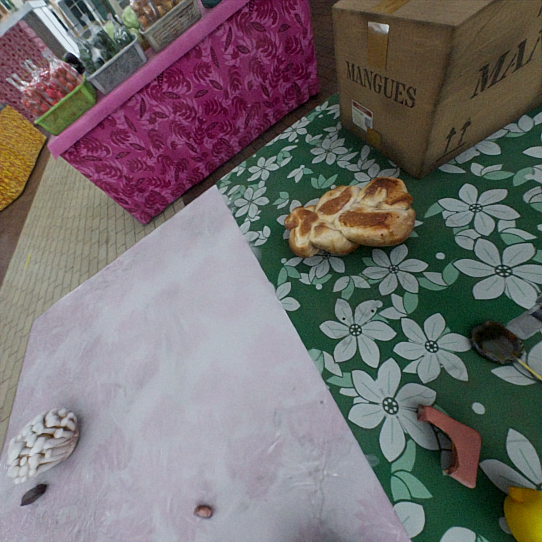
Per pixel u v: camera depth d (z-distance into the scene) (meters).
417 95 0.343
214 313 0.476
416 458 0.267
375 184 0.384
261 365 0.388
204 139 1.975
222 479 0.334
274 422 0.342
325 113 0.640
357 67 0.429
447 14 0.269
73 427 0.454
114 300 0.626
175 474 0.362
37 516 0.421
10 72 7.618
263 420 0.349
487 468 0.243
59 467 0.451
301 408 0.336
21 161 5.178
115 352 0.535
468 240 0.351
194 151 1.987
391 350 0.325
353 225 0.364
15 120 5.750
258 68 1.792
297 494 0.294
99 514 0.380
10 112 5.761
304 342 0.376
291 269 0.450
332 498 0.280
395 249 0.388
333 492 0.282
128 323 0.563
